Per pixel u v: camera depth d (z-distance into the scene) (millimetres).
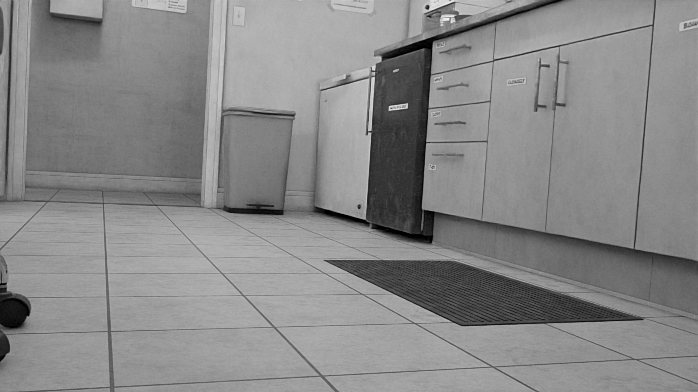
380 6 4521
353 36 4471
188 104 5493
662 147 1702
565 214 2045
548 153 2134
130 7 5288
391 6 4547
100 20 5157
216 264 2051
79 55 5188
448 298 1720
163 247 2348
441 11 3024
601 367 1187
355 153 3726
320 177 4300
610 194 1869
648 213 1737
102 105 5270
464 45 2582
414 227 2958
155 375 998
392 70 3212
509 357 1215
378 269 2129
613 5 1886
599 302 1811
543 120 2165
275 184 4011
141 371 1013
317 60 4399
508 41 2370
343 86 3955
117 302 1460
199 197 5209
